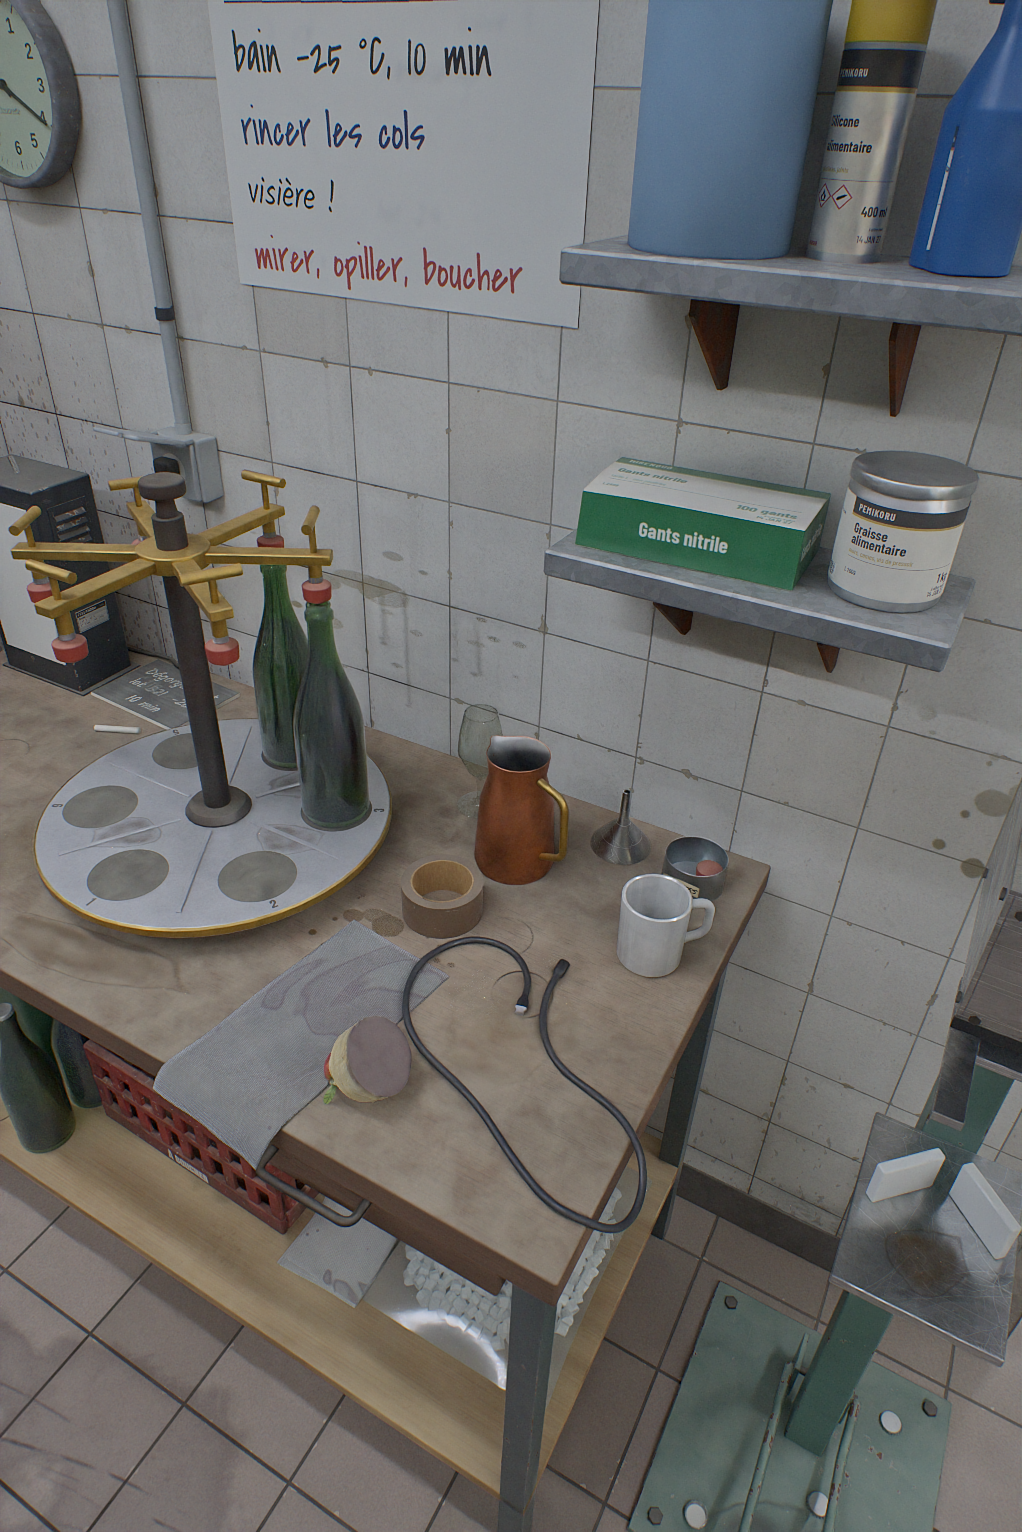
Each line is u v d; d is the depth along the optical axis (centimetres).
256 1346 155.0
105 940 113.1
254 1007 104.9
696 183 80.9
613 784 138.6
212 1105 95.1
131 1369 151.6
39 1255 166.1
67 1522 135.2
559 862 127.1
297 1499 138.2
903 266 83.4
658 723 129.6
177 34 115.3
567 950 113.8
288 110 112.9
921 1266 89.7
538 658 134.2
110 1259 165.9
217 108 117.5
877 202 81.6
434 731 151.2
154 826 122.9
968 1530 137.5
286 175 117.1
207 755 120.1
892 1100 141.7
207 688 115.6
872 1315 120.9
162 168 125.5
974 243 77.1
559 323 109.3
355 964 110.7
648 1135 163.7
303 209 118.2
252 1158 92.7
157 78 119.5
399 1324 137.2
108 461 157.9
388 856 127.1
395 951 112.4
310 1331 136.1
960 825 115.3
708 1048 145.8
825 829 124.8
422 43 101.9
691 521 97.8
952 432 95.4
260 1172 98.5
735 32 74.8
